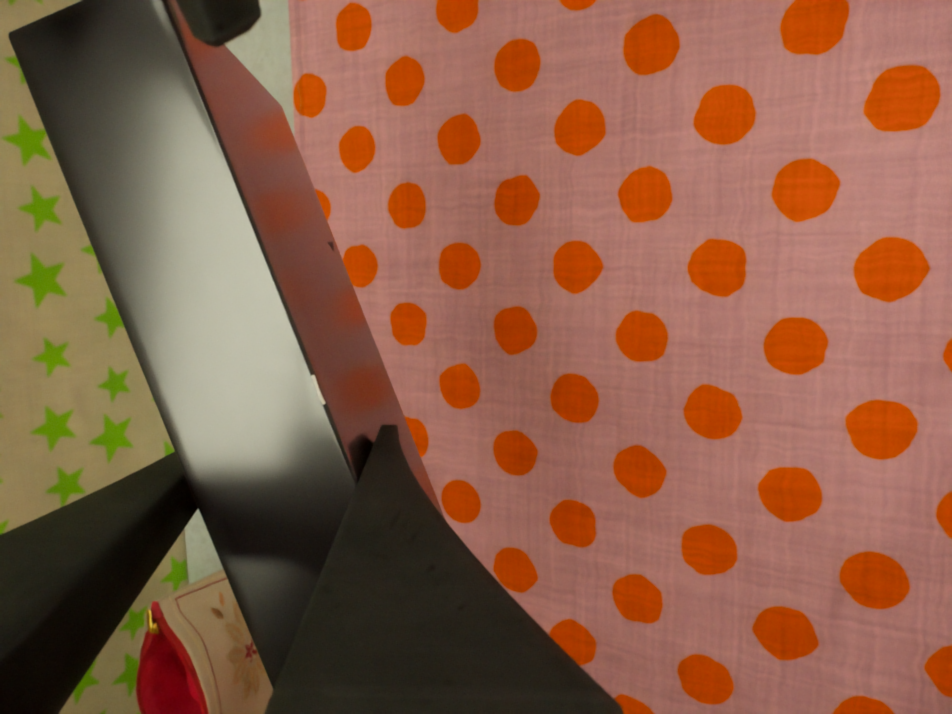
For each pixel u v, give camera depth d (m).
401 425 0.202
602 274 0.378
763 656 0.364
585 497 0.400
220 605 0.495
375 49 0.429
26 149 0.447
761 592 0.361
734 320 0.349
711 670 0.378
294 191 0.178
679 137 0.349
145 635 0.463
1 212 0.436
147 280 0.130
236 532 0.132
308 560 0.132
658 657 0.391
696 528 0.372
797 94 0.323
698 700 0.384
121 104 0.128
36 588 0.096
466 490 0.439
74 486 0.492
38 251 0.459
